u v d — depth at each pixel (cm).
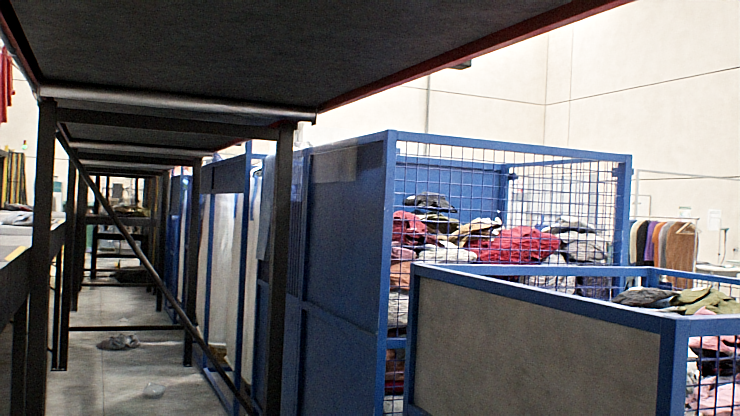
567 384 161.2
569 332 161.5
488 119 1646.6
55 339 547.3
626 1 114.8
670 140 1326.4
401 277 259.8
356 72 198.3
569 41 1633.2
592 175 735.7
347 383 281.5
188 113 310.3
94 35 167.4
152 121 288.9
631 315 140.1
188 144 481.7
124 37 168.2
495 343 190.9
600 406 150.2
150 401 478.3
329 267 309.9
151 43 173.5
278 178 310.3
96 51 186.0
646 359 138.4
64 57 196.0
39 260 272.2
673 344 129.2
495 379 190.0
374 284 259.7
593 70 1547.9
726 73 1209.9
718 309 220.3
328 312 307.3
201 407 471.5
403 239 264.5
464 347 206.6
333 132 1482.0
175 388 515.6
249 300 474.6
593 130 1539.1
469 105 1625.2
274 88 232.5
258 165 628.0
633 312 139.6
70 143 475.7
